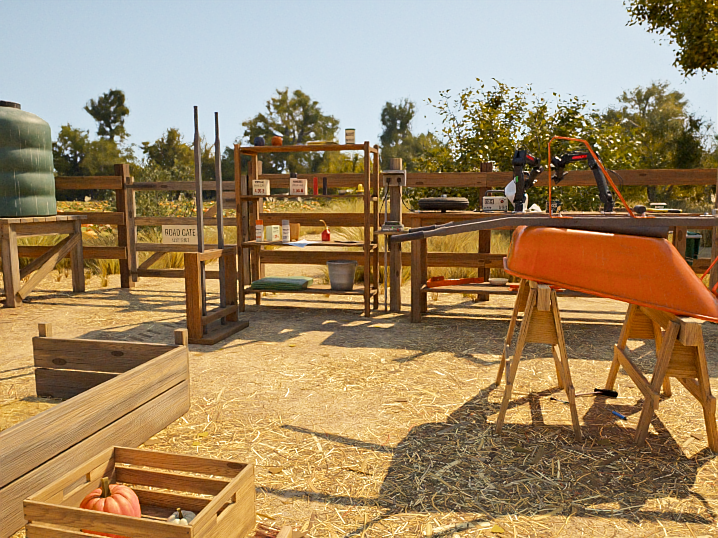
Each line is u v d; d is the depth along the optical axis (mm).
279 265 8461
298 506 1899
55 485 1643
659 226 2415
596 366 3433
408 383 3136
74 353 2824
